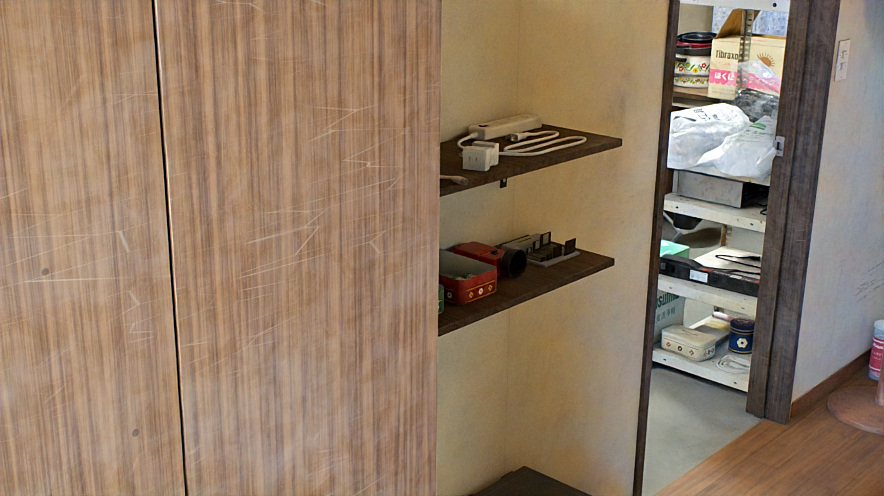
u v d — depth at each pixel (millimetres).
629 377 2975
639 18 2630
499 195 2385
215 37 1114
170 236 1130
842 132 3651
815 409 3933
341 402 1369
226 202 1170
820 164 3580
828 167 3631
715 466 3537
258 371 1256
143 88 1066
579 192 2607
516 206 2438
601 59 2552
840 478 3479
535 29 2350
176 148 1109
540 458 2738
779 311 3728
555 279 2209
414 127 1356
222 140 1148
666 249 4309
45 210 1019
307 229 1263
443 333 1970
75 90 1015
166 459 1187
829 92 3507
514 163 2047
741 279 3979
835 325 3985
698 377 4173
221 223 1171
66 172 1026
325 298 1309
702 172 3900
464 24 2182
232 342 1218
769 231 3687
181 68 1092
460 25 2175
